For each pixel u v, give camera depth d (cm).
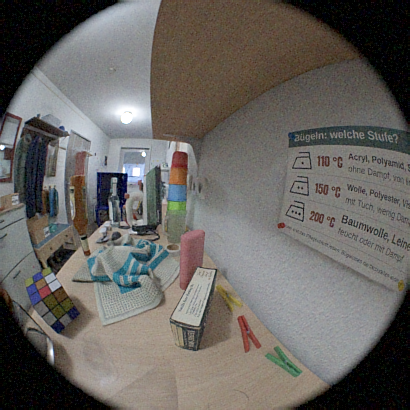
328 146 8.7
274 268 17.0
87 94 81.5
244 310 18.0
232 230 29.4
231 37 5.5
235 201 28.5
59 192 113.7
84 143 169.0
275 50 5.8
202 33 5.2
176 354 9.0
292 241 14.6
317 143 10.0
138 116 198.3
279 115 15.1
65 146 107.6
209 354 9.4
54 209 98.2
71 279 14.2
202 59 10.5
